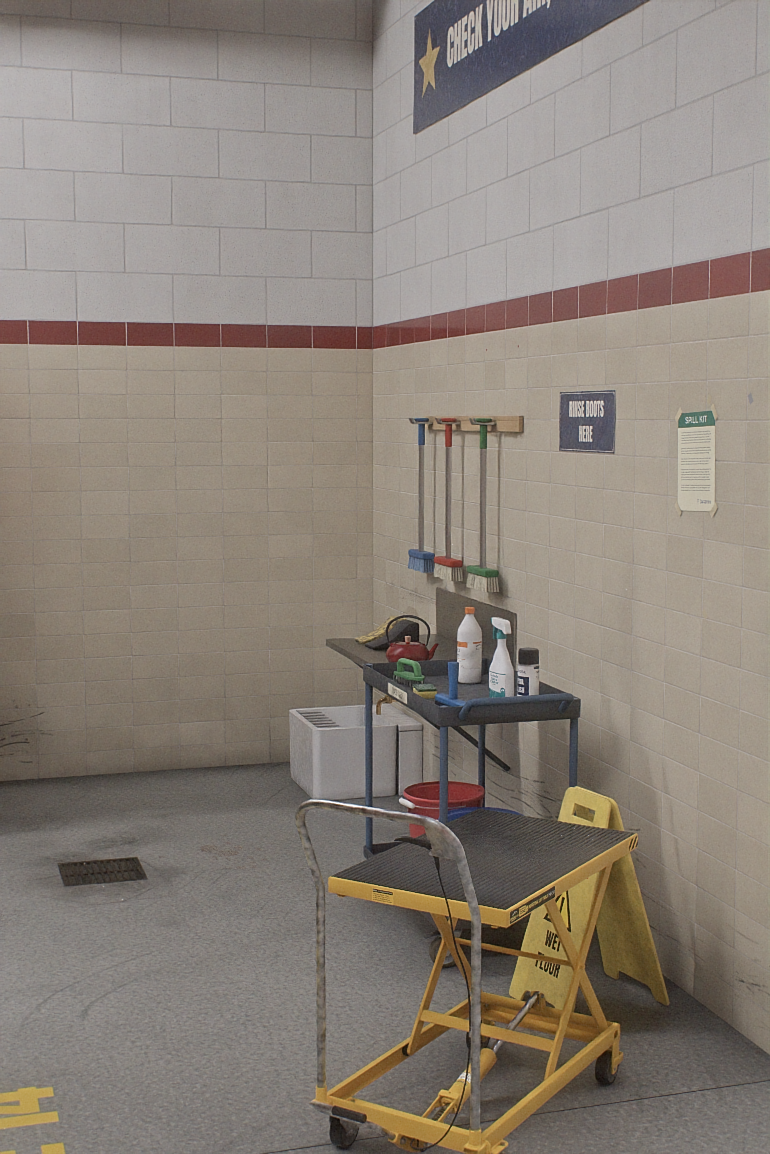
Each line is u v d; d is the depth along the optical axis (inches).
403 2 264.56
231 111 276.63
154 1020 166.73
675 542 174.23
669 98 172.50
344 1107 134.36
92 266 272.02
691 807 172.55
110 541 277.69
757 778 158.41
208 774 281.37
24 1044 160.33
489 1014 157.62
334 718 280.11
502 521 226.36
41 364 271.03
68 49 267.20
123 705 281.32
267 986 176.70
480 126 230.32
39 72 266.14
